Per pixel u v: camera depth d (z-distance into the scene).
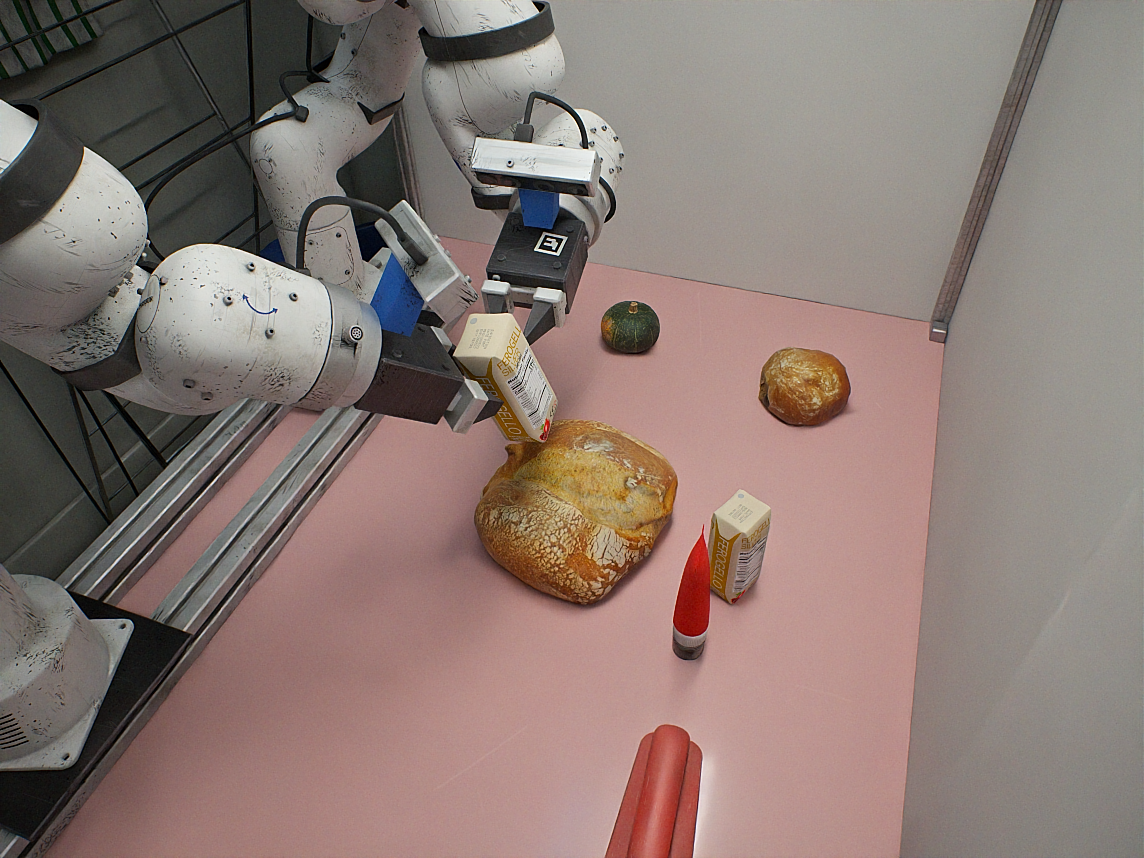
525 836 0.624
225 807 0.647
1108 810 0.294
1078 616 0.366
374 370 0.496
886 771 0.651
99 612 0.726
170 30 1.580
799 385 0.906
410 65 0.834
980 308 0.822
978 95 0.868
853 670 0.714
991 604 0.517
